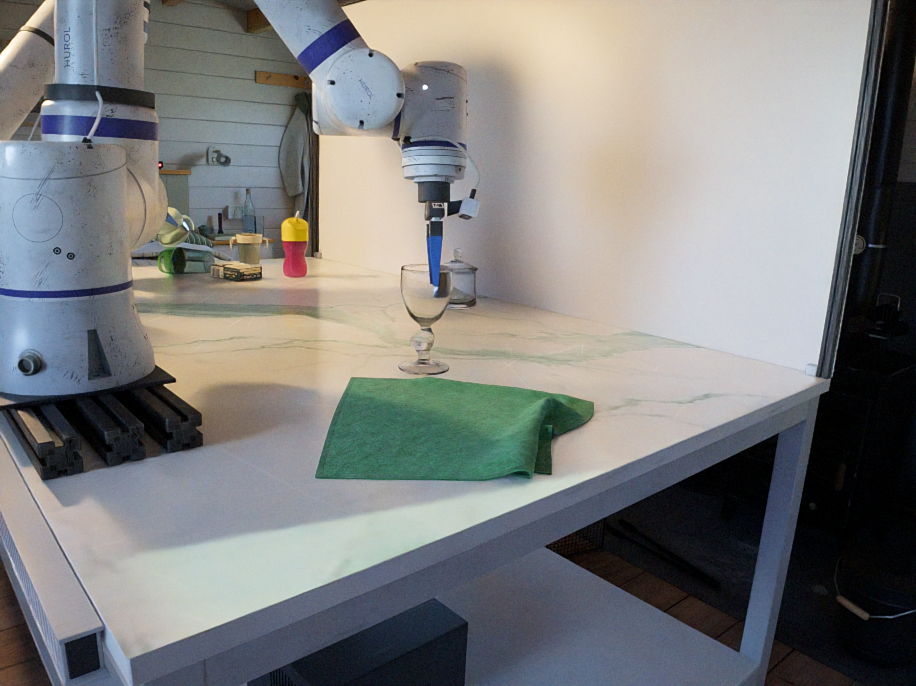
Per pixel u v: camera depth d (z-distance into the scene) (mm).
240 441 801
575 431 883
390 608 601
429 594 631
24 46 1508
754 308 1277
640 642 1343
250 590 521
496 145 1720
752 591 1286
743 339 1300
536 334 1408
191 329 1317
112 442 712
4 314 786
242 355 1157
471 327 1444
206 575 536
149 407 787
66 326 789
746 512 2395
